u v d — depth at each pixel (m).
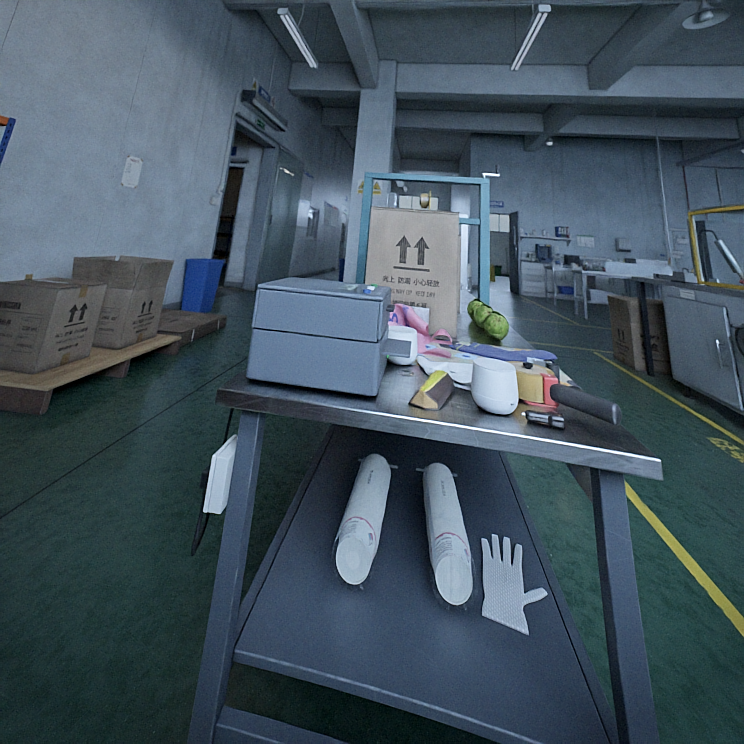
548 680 0.701
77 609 1.012
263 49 6.516
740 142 8.520
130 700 0.844
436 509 0.949
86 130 3.205
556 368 0.887
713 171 10.399
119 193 3.576
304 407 0.706
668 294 3.212
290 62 7.806
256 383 0.774
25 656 0.917
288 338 0.789
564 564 1.267
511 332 1.505
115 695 0.852
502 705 0.658
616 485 0.651
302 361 0.774
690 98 6.672
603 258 10.160
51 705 0.838
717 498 1.735
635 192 10.515
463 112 9.795
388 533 0.978
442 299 1.357
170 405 2.106
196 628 0.977
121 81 3.543
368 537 0.855
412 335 0.979
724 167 10.363
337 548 0.844
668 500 1.671
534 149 10.989
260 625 0.737
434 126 9.801
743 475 1.959
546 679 0.701
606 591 0.632
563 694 0.685
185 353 2.988
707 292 2.791
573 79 6.991
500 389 0.721
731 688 0.997
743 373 2.483
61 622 0.983
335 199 12.338
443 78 7.335
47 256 2.928
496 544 0.972
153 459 1.619
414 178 2.681
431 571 0.881
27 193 2.762
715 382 2.675
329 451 1.321
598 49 6.501
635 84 6.818
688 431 2.391
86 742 0.789
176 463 1.602
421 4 4.887
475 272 10.518
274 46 6.970
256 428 0.744
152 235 4.036
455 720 0.638
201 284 4.423
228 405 0.725
